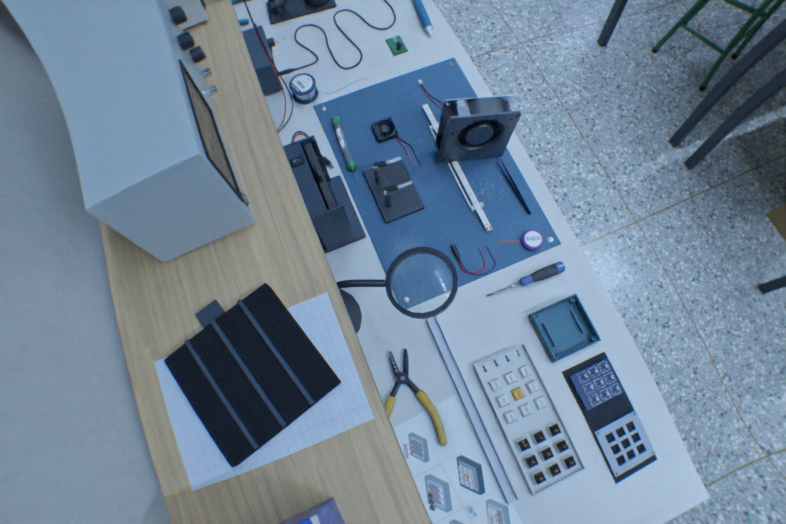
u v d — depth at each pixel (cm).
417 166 80.6
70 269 39.1
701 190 162.2
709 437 135.1
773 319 146.9
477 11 188.3
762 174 164.8
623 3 159.3
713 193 161.9
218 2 54.7
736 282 151.1
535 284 74.1
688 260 153.6
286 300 42.5
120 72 34.6
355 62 88.0
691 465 65.1
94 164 31.9
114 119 33.1
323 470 37.9
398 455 38.3
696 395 139.4
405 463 38.2
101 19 36.3
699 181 163.4
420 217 77.6
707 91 177.1
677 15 190.5
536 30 185.2
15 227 34.9
